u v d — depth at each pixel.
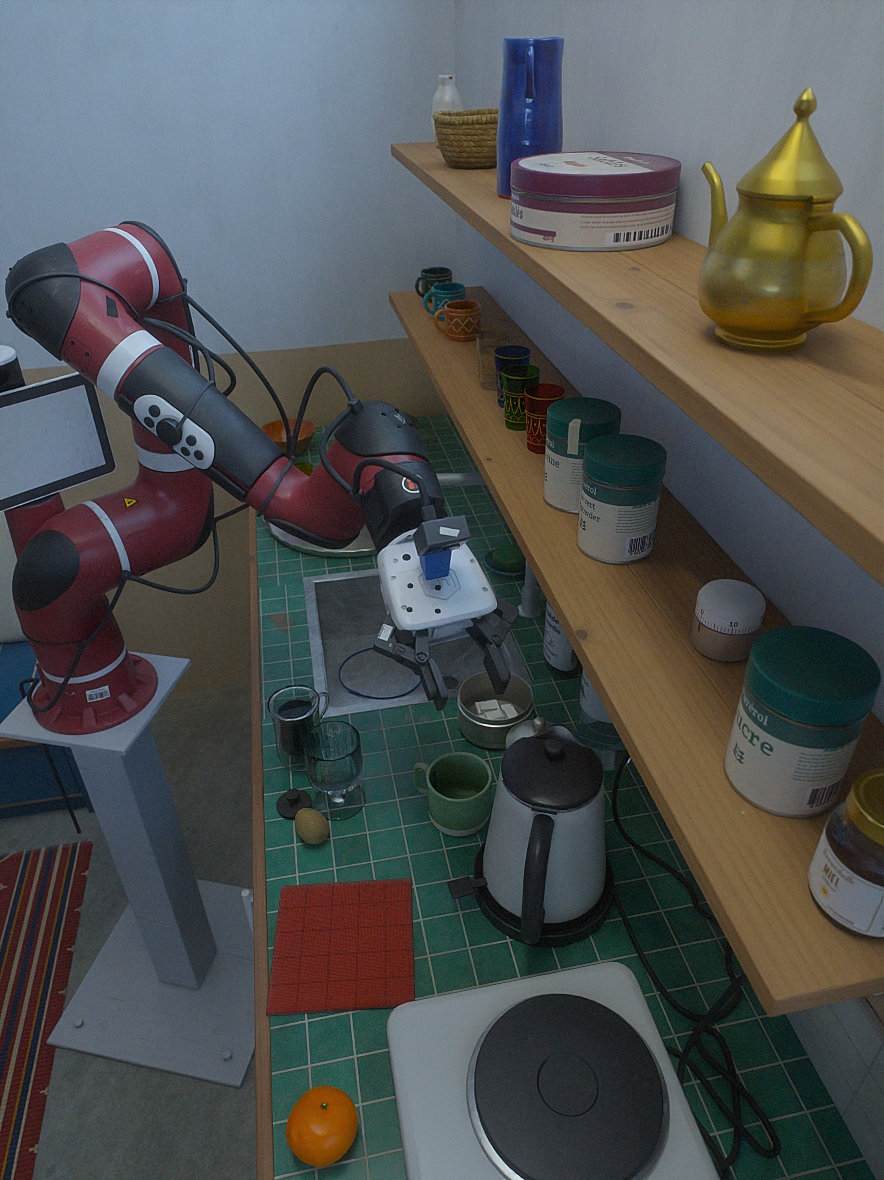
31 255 0.937
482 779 1.173
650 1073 0.811
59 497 1.249
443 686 0.754
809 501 0.453
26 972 1.952
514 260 0.948
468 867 1.107
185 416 0.939
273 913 1.055
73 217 1.943
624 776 1.235
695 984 0.968
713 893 0.589
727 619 0.763
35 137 1.843
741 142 0.823
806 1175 0.807
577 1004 0.869
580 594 0.889
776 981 0.530
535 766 0.953
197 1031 1.818
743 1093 0.858
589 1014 0.860
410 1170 0.763
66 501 2.326
